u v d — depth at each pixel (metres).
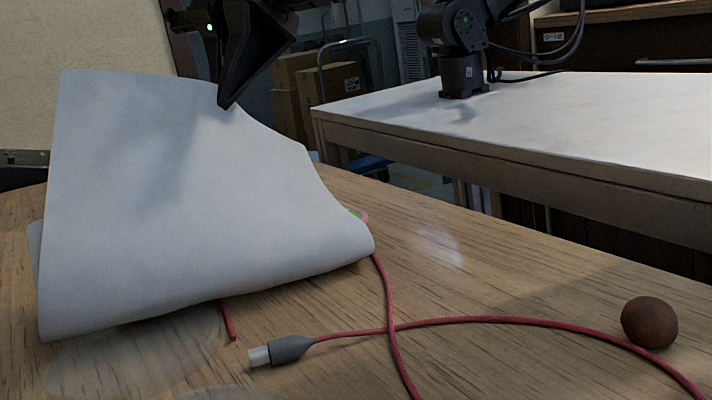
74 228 0.394
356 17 5.399
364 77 5.052
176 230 0.403
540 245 0.427
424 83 1.110
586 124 0.632
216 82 0.489
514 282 0.382
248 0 0.468
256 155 0.489
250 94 5.149
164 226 0.403
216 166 0.448
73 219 0.397
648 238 1.606
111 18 1.250
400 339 0.341
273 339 0.340
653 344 0.295
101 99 0.446
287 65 3.600
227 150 0.465
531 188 0.596
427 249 0.452
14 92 1.195
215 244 0.403
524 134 0.637
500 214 2.012
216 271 0.396
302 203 0.463
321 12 5.240
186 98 0.466
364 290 0.405
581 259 0.398
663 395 0.269
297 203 0.460
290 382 0.320
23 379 0.376
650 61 1.428
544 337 0.321
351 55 4.922
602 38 1.565
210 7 0.495
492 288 0.379
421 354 0.324
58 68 1.221
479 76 0.901
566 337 0.318
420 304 0.374
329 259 0.424
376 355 0.330
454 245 0.450
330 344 0.348
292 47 5.141
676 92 0.697
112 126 0.437
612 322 0.325
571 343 0.313
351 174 0.687
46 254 0.383
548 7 1.770
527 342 0.319
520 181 0.608
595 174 0.517
